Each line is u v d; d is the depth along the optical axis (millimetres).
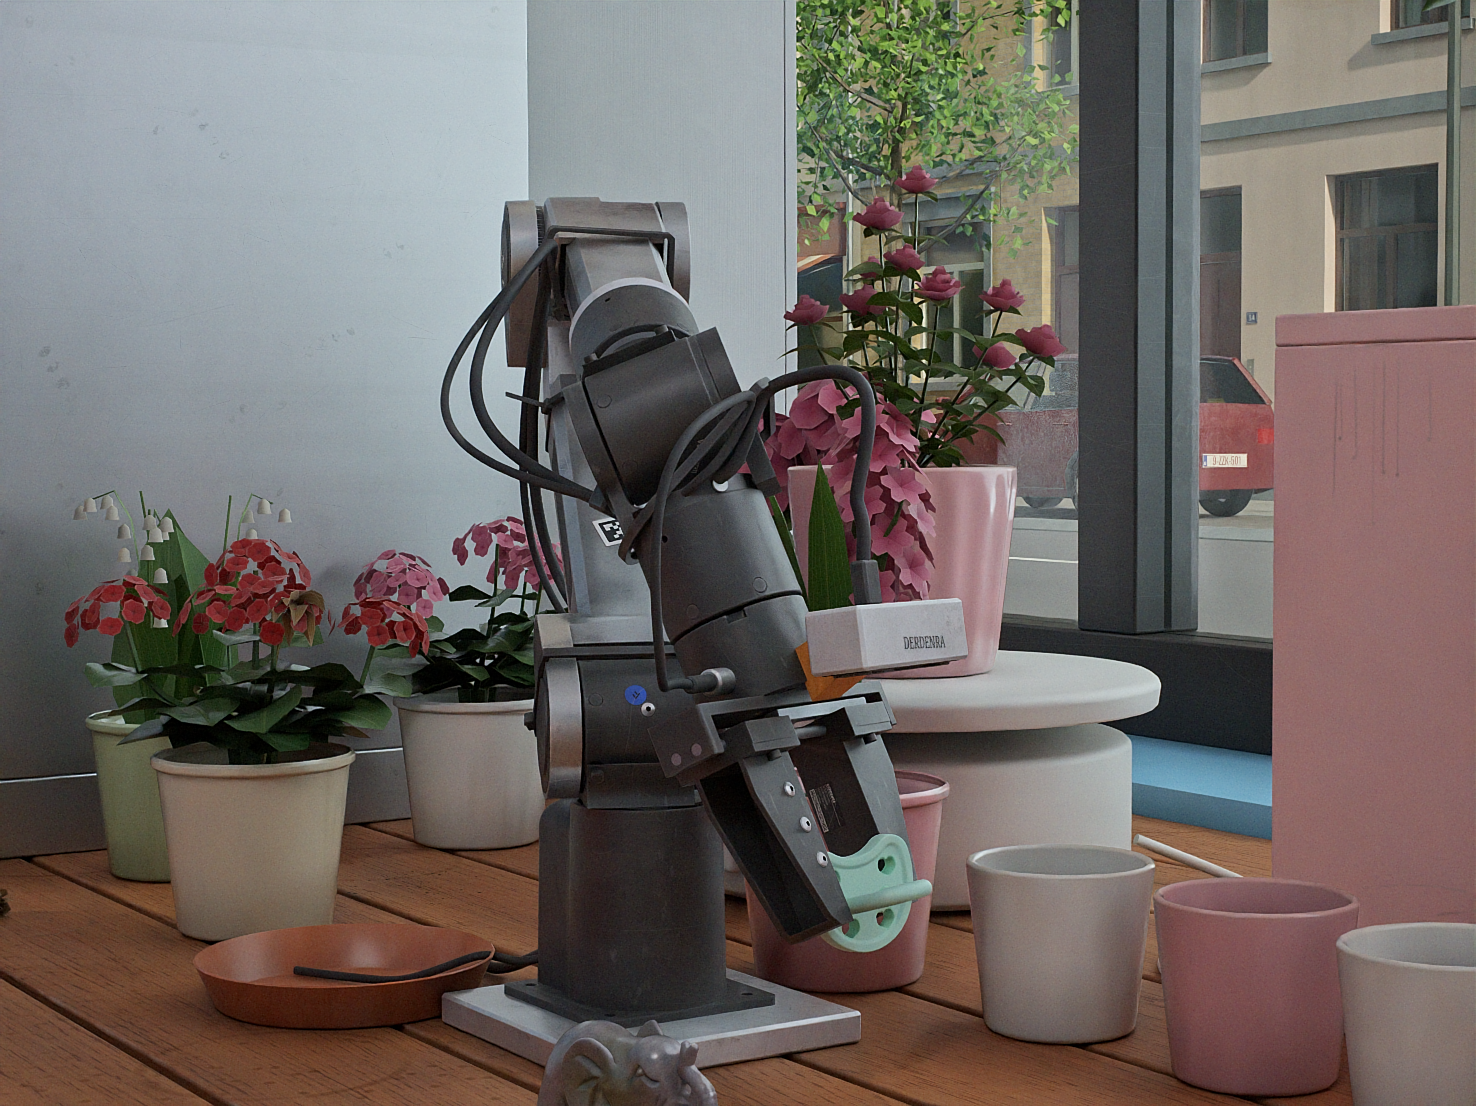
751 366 1997
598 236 1203
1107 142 1994
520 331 1259
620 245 1194
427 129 1700
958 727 1340
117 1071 1050
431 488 1713
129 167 1587
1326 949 994
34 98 1552
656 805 1079
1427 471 1099
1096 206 2007
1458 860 1091
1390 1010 904
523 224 1246
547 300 1212
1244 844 1598
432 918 1372
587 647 1088
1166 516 1999
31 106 1552
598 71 1910
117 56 1580
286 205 1647
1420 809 1108
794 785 986
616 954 1077
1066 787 1386
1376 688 1127
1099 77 1999
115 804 1481
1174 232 1991
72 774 1584
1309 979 993
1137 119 1966
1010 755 1381
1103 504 2011
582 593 1139
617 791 1078
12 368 1551
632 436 1020
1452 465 1087
